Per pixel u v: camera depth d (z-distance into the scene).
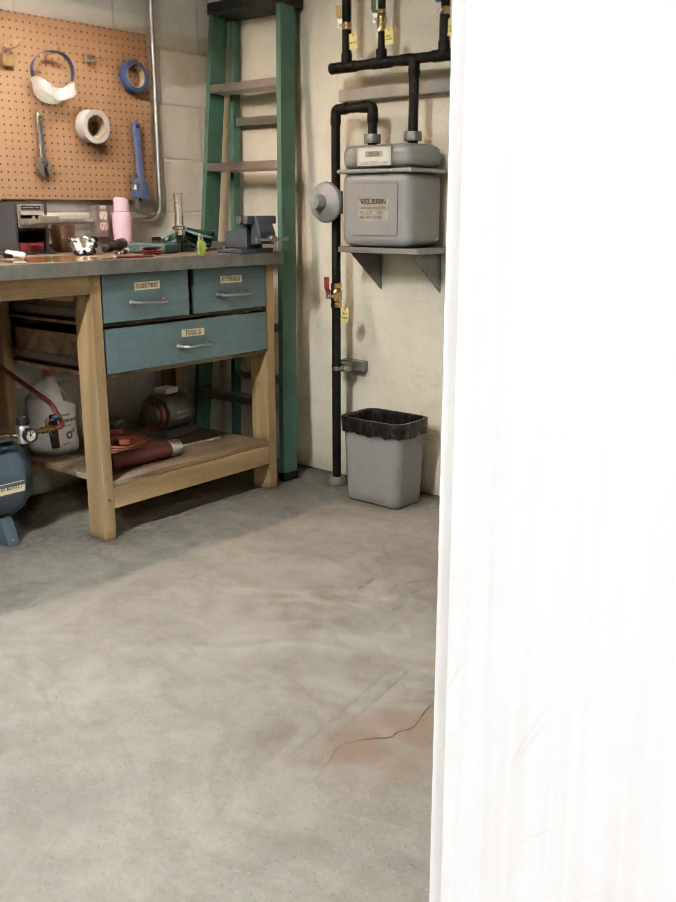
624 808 0.394
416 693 2.040
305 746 1.839
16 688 2.063
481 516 0.412
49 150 3.266
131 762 1.786
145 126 3.559
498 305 0.387
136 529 3.092
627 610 0.376
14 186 3.186
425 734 1.881
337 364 3.487
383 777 1.738
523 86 0.361
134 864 1.507
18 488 2.912
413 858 1.521
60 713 1.960
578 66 0.346
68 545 2.945
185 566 2.770
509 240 0.378
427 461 3.461
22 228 3.081
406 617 2.422
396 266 3.383
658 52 0.327
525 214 0.371
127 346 2.919
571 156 0.354
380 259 3.412
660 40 0.326
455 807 0.455
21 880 1.471
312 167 3.543
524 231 0.373
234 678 2.106
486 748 0.435
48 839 1.567
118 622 2.393
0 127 3.115
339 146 3.301
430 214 3.133
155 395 3.528
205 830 1.590
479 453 0.407
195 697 2.024
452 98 0.396
